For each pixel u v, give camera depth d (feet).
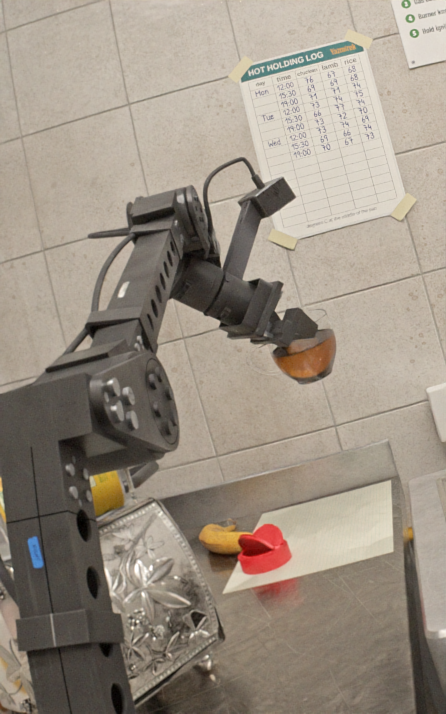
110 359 1.311
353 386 3.695
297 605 2.280
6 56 3.671
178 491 3.567
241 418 3.630
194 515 3.495
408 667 1.724
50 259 3.607
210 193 3.712
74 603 0.882
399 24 3.858
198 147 3.726
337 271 3.737
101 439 1.043
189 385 3.621
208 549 2.990
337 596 2.288
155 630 1.712
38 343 3.563
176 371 3.621
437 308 3.766
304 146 3.767
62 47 3.703
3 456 0.969
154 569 1.813
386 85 3.840
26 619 0.858
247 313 2.622
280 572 2.621
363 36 3.841
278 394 3.657
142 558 1.814
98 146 3.679
